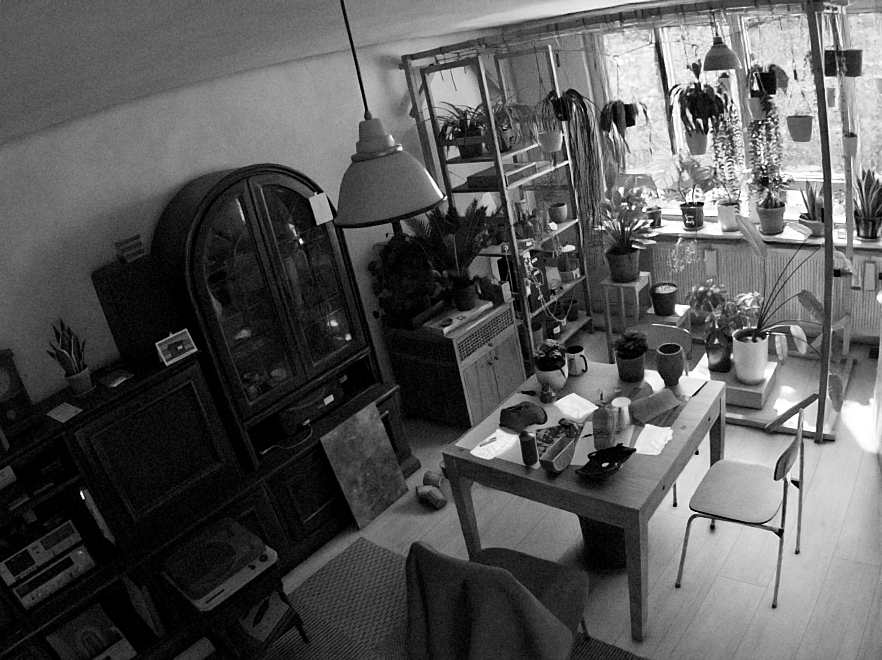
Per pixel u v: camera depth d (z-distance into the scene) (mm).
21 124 1994
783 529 2143
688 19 3894
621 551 2705
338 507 3426
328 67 3646
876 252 3612
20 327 2498
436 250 3797
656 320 4147
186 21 1279
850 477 2828
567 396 2825
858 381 3563
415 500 3576
